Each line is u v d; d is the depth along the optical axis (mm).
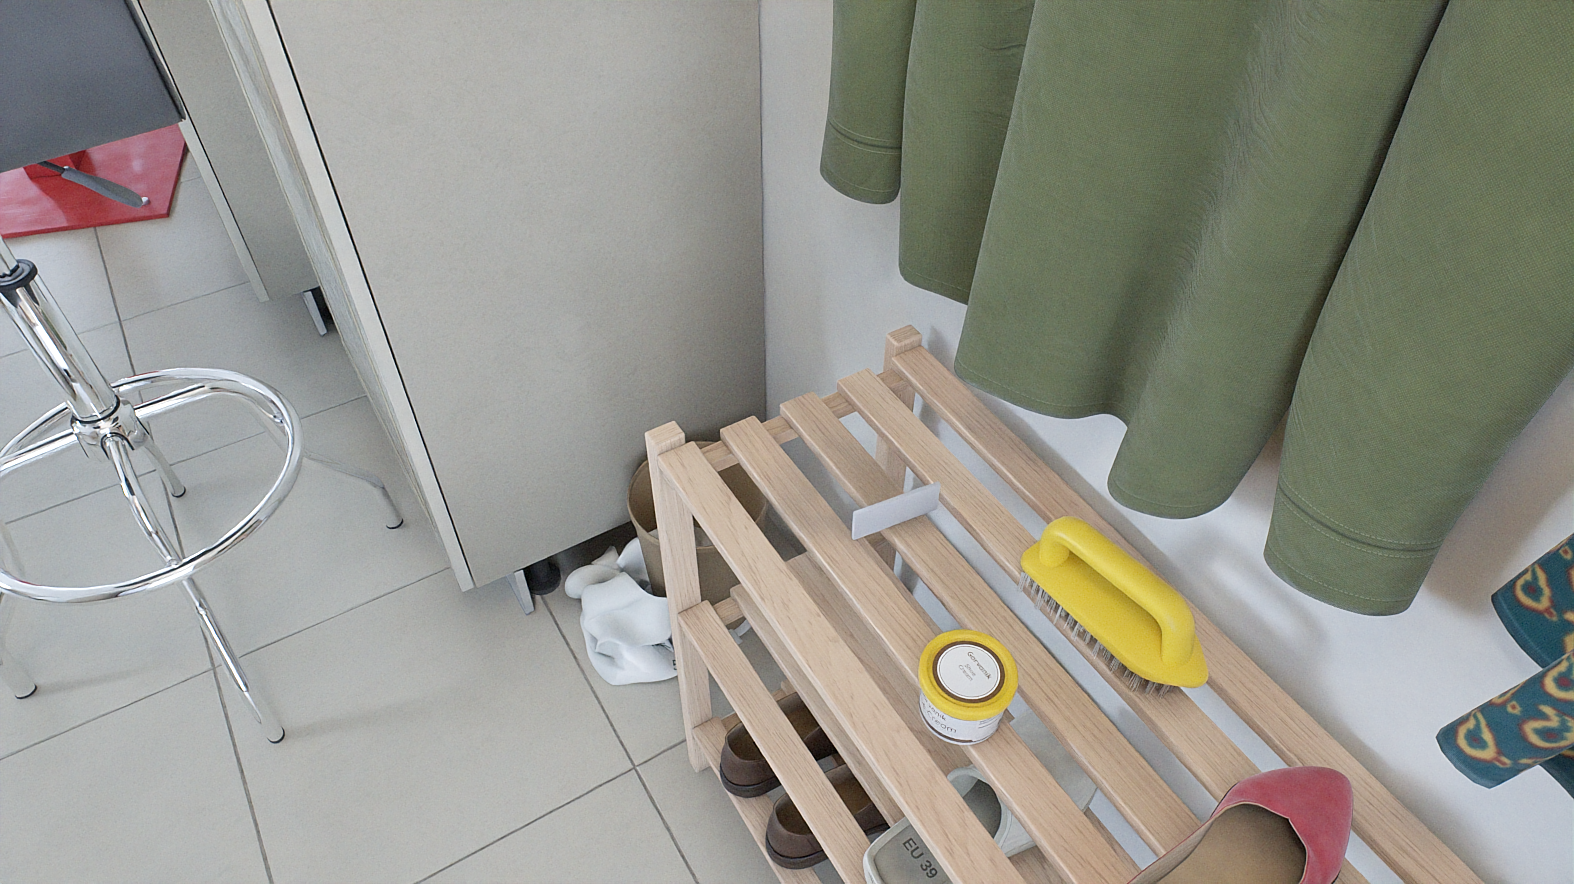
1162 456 722
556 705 1487
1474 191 489
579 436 1408
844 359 1293
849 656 823
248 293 2117
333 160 1004
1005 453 973
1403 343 545
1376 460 579
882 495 937
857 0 837
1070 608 815
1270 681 810
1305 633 793
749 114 1224
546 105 1083
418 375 1210
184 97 1640
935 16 775
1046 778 755
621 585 1462
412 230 1092
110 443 1293
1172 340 679
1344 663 770
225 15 1167
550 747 1443
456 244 1130
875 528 903
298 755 1434
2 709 1480
